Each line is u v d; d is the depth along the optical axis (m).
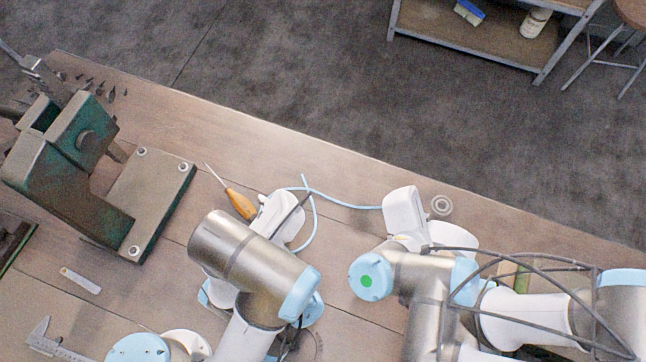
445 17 2.103
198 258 0.540
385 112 2.016
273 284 0.507
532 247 0.865
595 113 2.016
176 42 2.189
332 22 2.246
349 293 0.827
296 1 2.307
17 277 0.838
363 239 0.872
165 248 0.863
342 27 2.232
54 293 0.826
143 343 0.596
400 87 2.076
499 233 0.877
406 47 2.178
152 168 0.904
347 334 0.796
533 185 1.863
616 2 1.701
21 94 1.017
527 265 0.470
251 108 2.024
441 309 0.509
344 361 0.777
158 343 0.598
